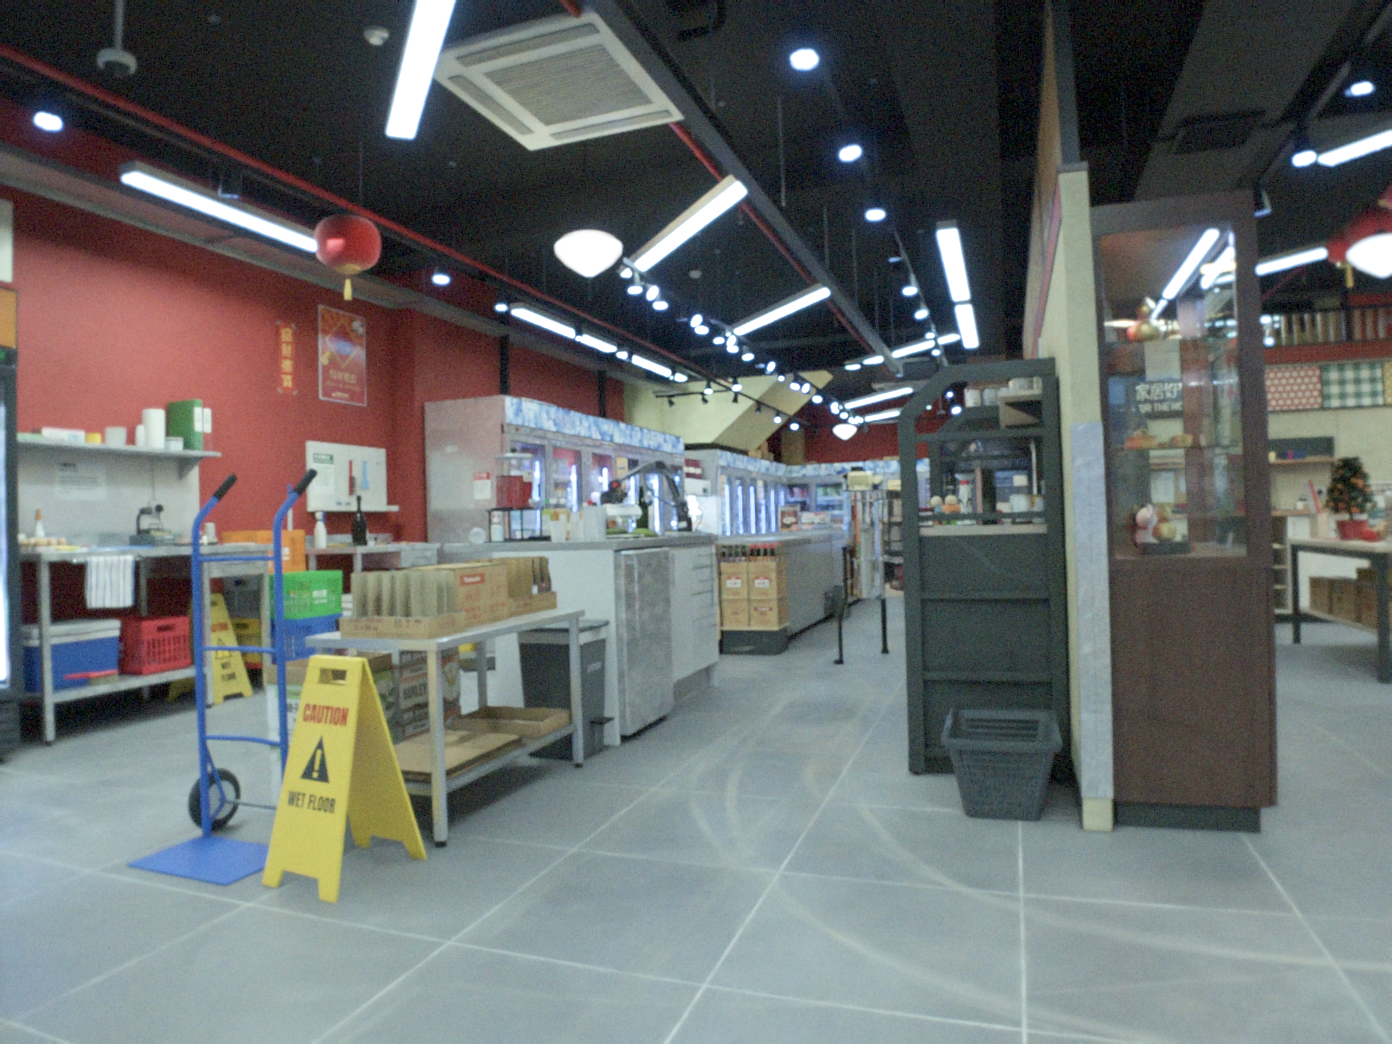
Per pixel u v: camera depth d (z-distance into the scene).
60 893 2.234
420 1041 1.569
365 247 4.511
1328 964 1.683
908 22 3.384
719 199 4.750
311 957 1.897
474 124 4.931
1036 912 2.018
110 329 4.860
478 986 1.769
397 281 7.220
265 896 2.234
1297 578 5.740
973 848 2.441
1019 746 2.590
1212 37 3.014
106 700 4.757
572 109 3.873
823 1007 1.655
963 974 1.753
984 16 3.343
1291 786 2.816
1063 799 2.826
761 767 3.357
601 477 8.859
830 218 6.701
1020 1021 1.571
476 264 6.173
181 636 4.658
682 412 12.819
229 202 4.580
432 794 2.587
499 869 2.403
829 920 2.031
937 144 4.542
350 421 6.732
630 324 10.081
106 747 3.871
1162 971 1.713
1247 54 3.127
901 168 5.105
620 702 3.779
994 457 4.313
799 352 11.592
